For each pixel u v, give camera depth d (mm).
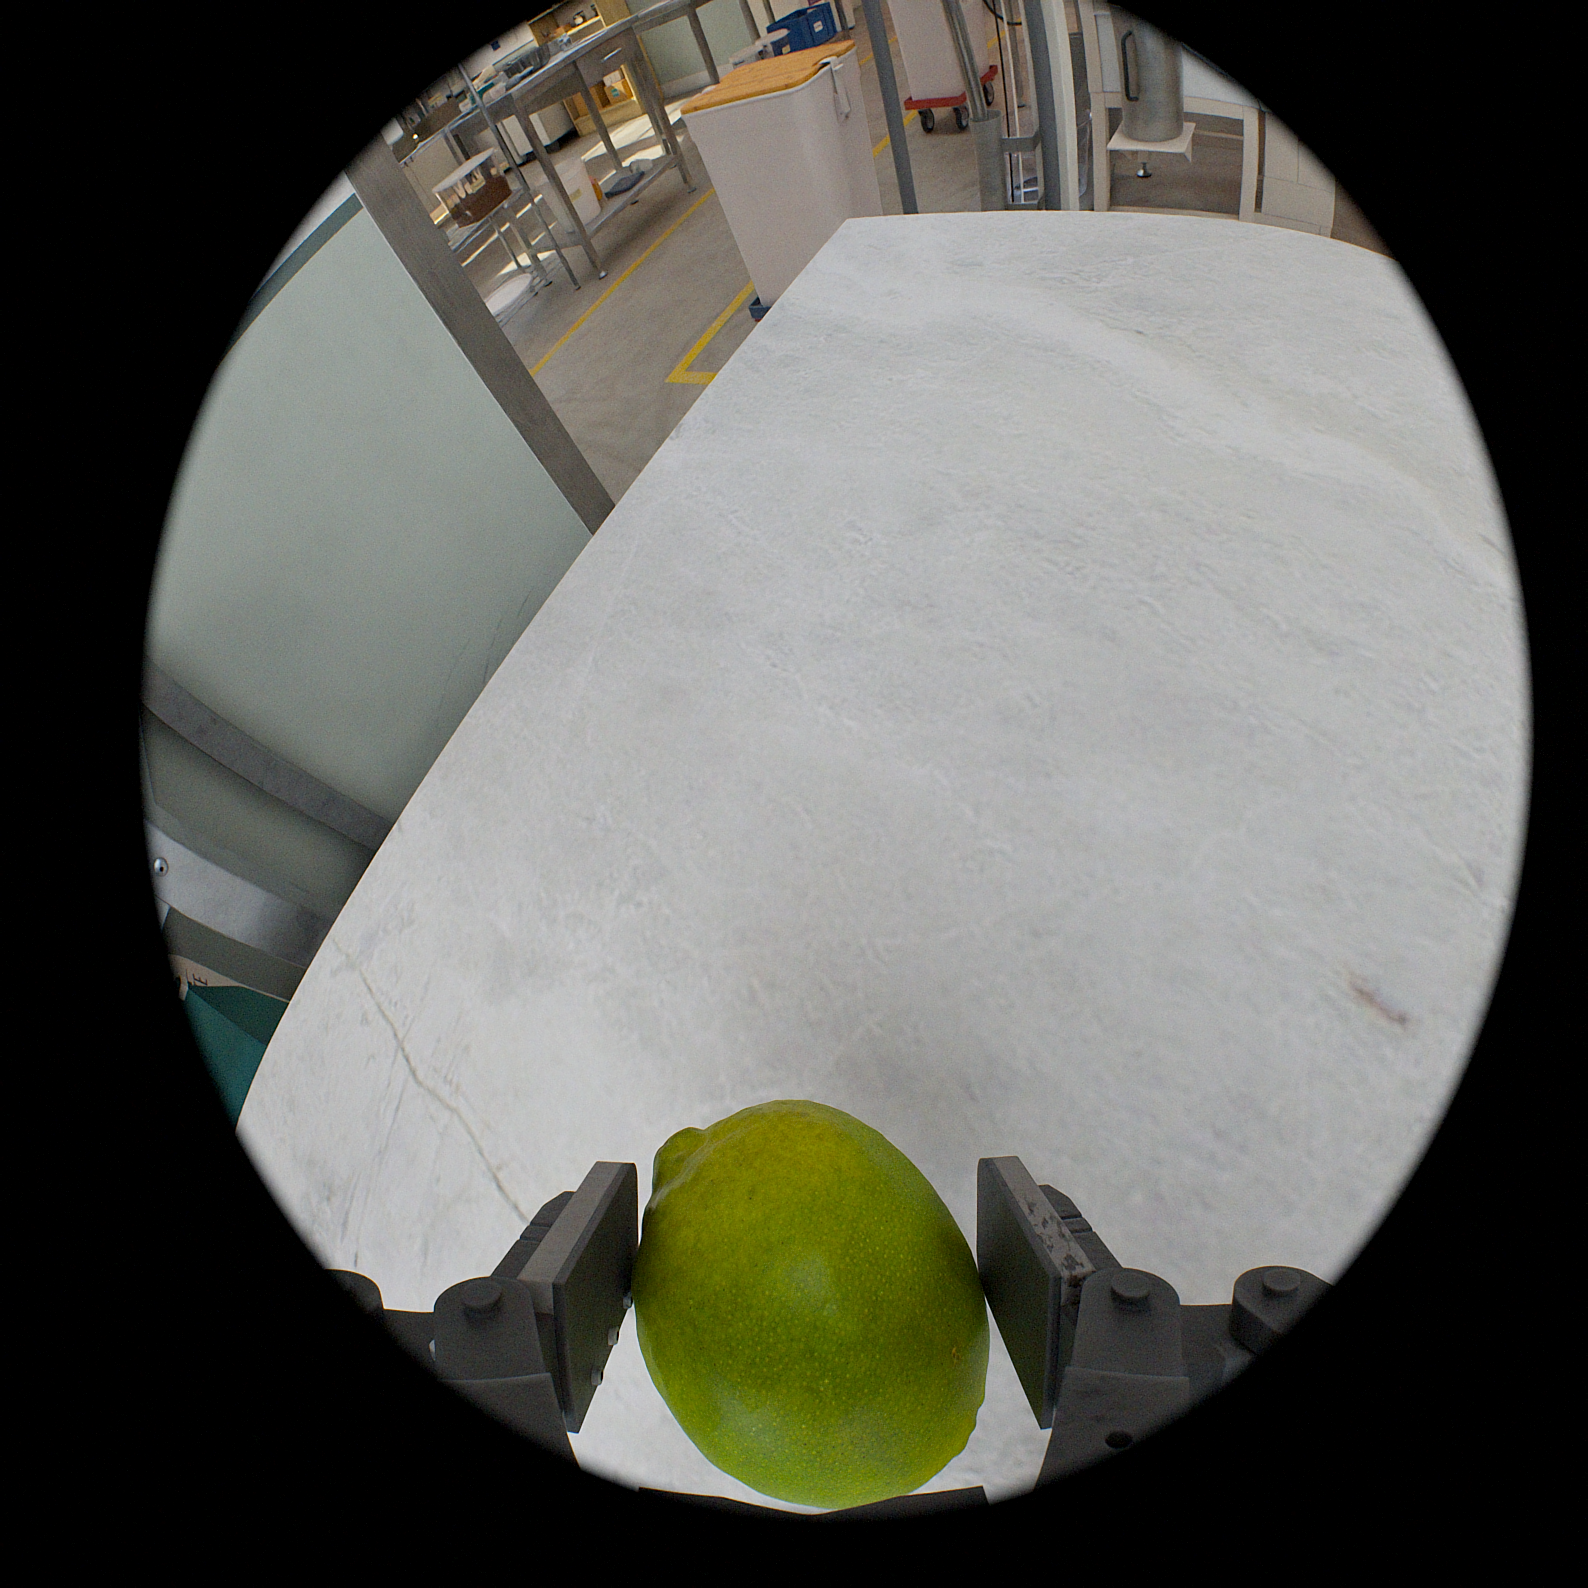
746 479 402
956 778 262
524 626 925
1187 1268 164
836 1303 80
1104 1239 175
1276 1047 184
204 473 519
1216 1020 193
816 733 294
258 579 604
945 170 2455
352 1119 270
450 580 807
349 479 662
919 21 2264
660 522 408
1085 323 378
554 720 352
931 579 316
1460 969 172
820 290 497
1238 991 195
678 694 332
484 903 306
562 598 403
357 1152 261
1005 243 452
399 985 299
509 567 877
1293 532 266
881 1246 87
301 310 556
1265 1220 163
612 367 2438
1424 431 268
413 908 320
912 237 498
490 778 346
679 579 375
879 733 283
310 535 642
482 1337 56
